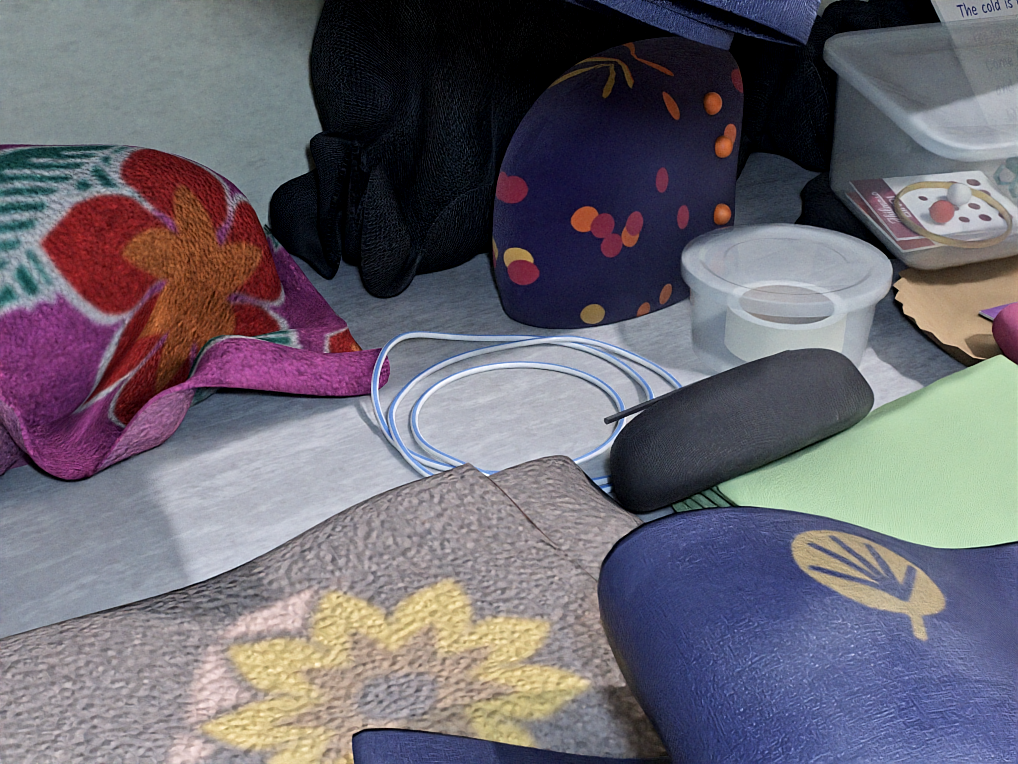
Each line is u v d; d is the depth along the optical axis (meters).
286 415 0.552
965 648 0.214
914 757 0.191
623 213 0.597
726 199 0.649
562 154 0.583
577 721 0.318
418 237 0.694
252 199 0.756
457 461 0.501
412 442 0.529
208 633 0.359
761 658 0.216
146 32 0.677
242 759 0.307
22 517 0.481
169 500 0.491
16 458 0.487
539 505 0.431
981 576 0.263
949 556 0.269
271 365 0.526
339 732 0.319
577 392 0.567
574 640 0.352
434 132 0.651
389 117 0.656
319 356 0.547
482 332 0.627
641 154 0.593
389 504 0.411
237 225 0.576
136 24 0.672
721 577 0.238
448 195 0.676
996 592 0.259
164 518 0.479
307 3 0.725
